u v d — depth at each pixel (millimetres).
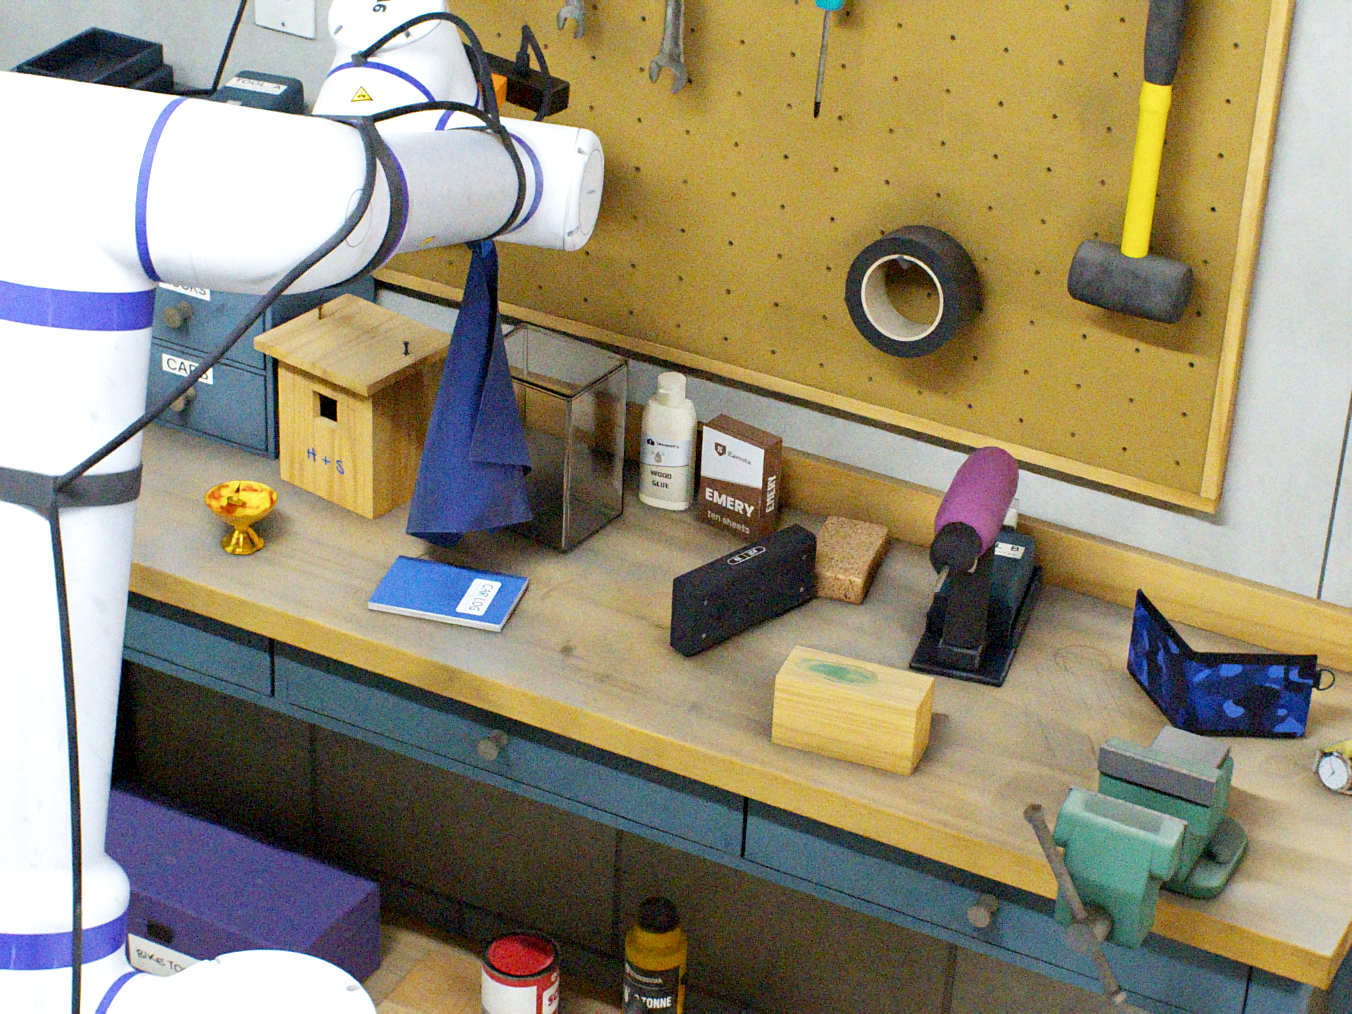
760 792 2793
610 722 2837
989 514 2800
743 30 2956
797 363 3091
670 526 3135
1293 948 2605
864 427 3117
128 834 3531
